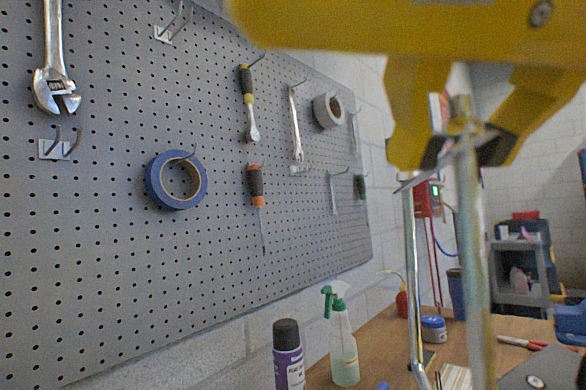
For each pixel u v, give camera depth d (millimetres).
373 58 1519
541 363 152
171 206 512
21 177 396
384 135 1503
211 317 589
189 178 590
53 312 404
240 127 713
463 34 86
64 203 428
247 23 74
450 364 768
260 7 70
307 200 886
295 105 899
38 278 396
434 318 938
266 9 71
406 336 964
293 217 825
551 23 90
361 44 82
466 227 116
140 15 553
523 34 90
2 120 388
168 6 602
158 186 500
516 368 149
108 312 454
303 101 935
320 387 728
